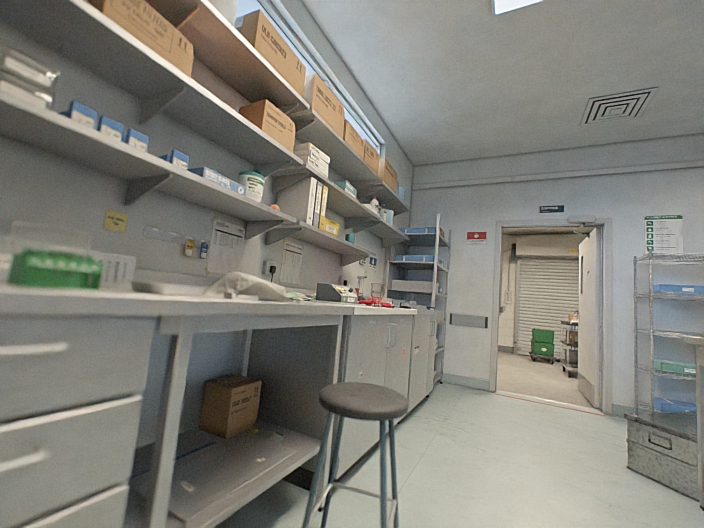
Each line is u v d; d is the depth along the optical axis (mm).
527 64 2604
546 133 3557
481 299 4023
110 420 640
